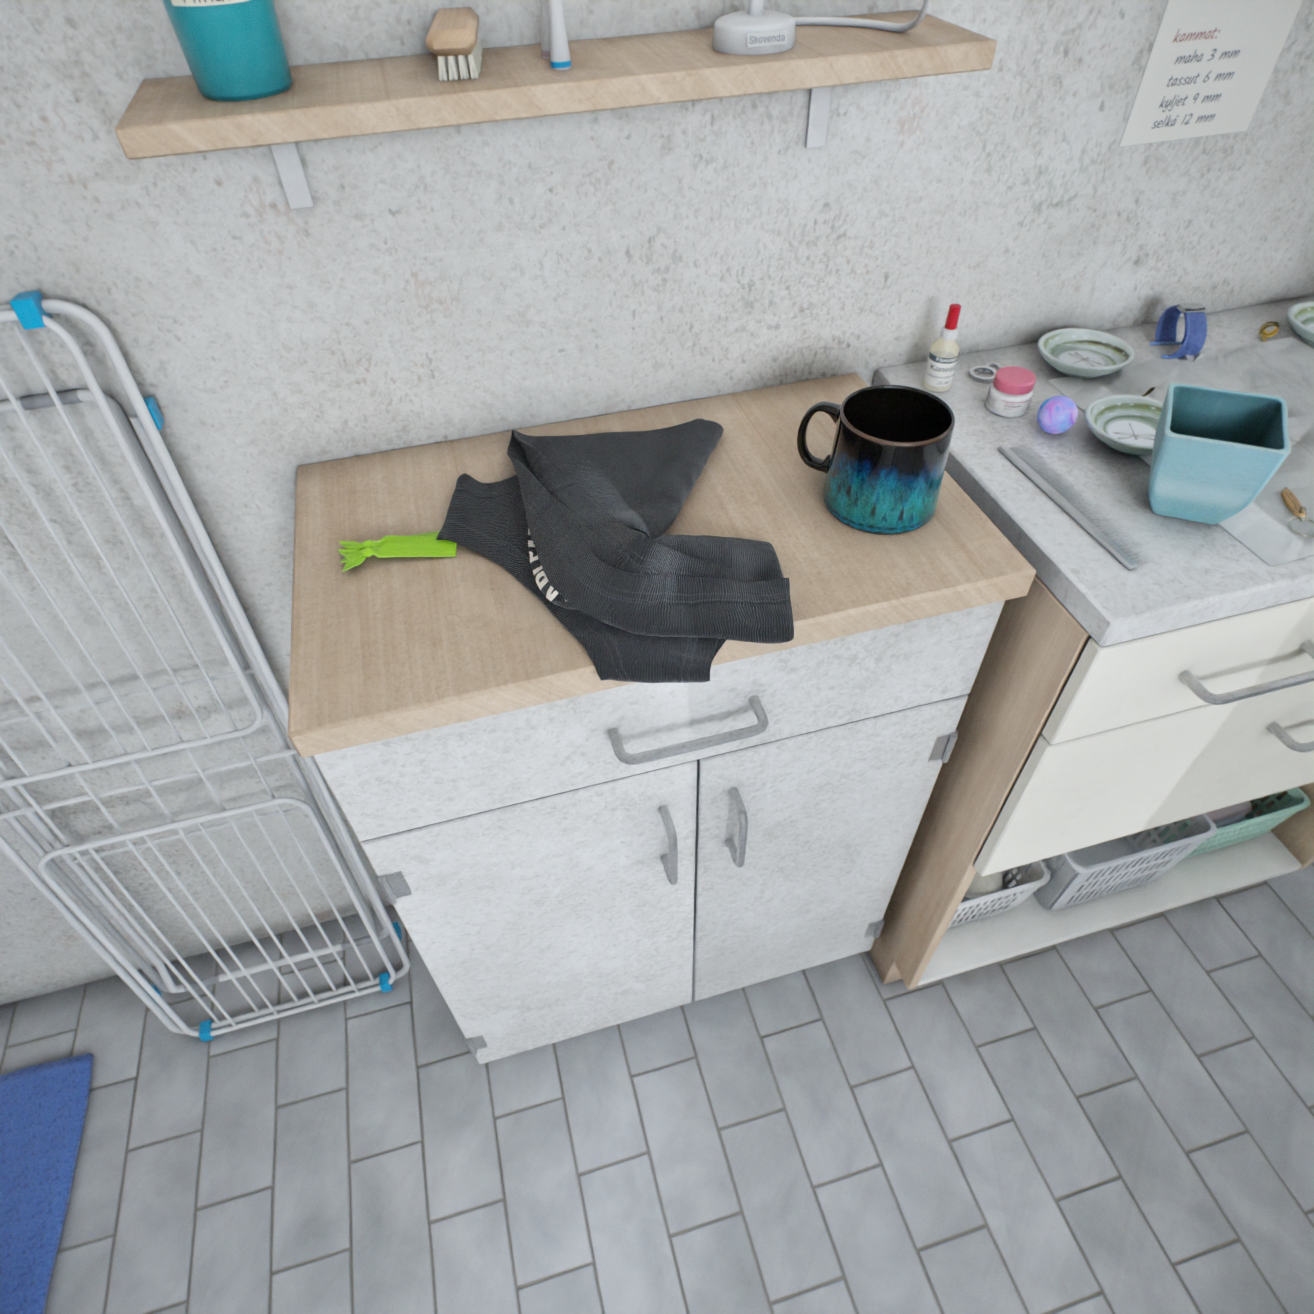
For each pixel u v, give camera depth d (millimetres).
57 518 794
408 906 827
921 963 1152
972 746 892
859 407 731
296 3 582
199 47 517
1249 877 1310
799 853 976
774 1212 1111
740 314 836
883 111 737
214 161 632
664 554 626
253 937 1177
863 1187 1128
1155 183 858
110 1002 1324
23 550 807
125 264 664
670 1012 1293
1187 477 685
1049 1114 1183
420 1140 1181
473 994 1005
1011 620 775
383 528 748
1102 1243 1079
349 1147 1177
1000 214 836
